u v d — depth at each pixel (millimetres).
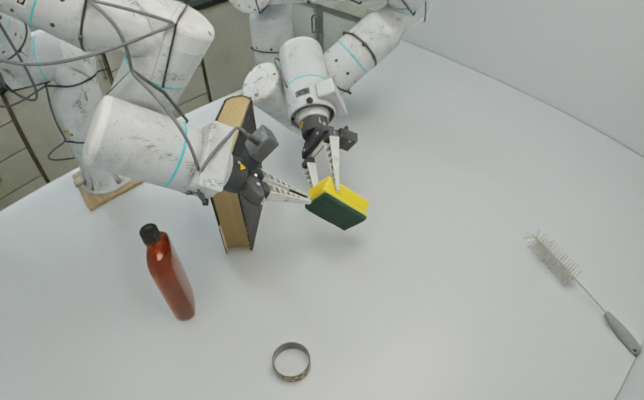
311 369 676
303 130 798
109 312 756
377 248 854
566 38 1085
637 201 932
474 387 640
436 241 863
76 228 915
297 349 702
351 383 657
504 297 759
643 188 967
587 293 725
